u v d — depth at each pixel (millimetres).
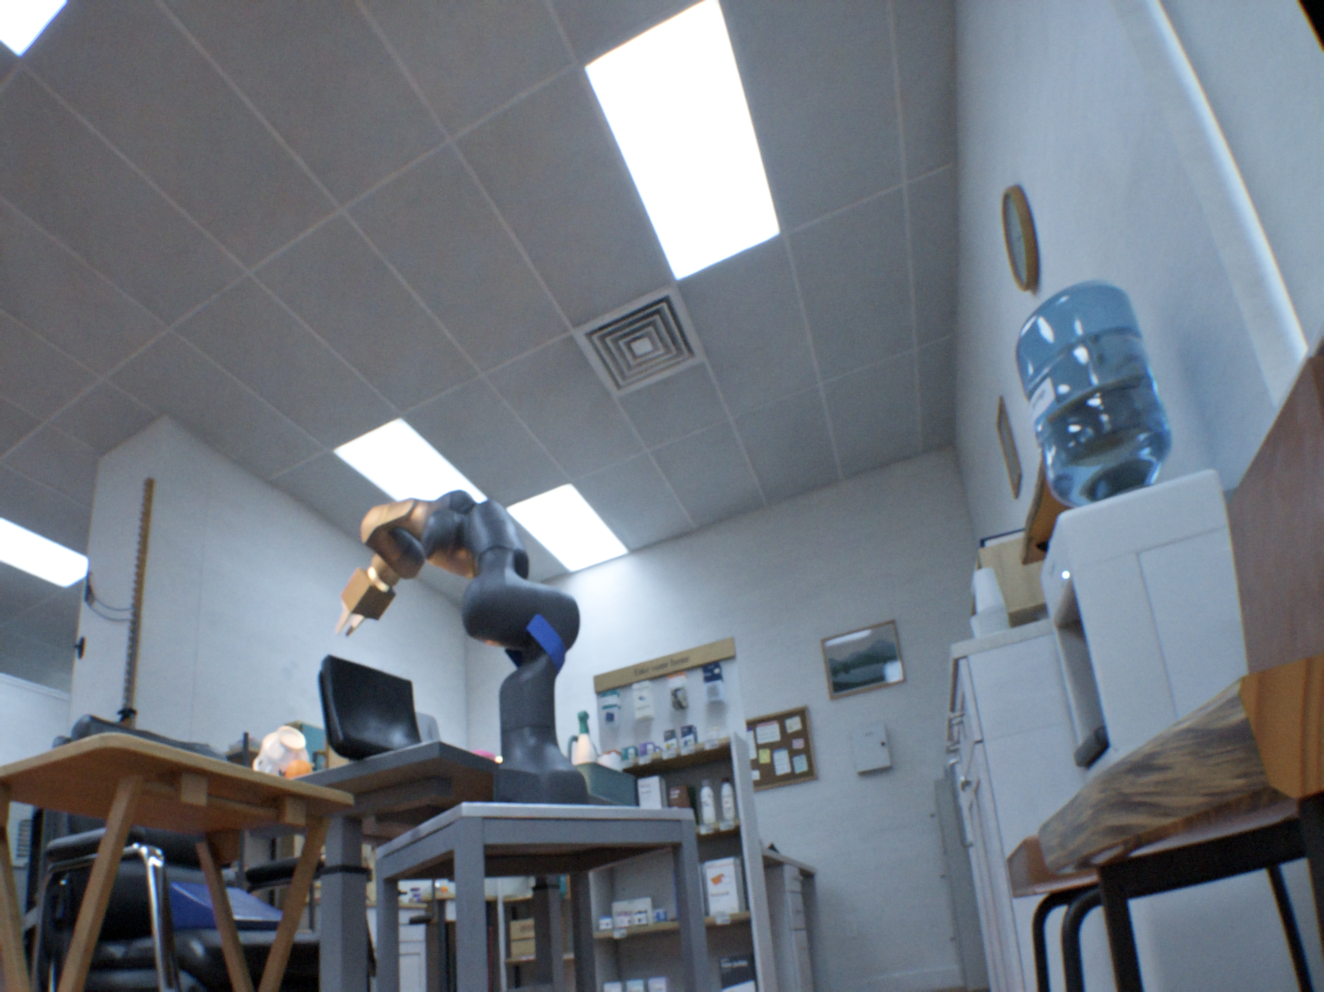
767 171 3373
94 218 3132
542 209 3454
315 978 1700
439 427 4766
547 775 1273
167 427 4319
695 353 4408
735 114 3116
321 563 5417
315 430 4653
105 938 1689
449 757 1407
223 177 3085
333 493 5272
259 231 3353
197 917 1643
